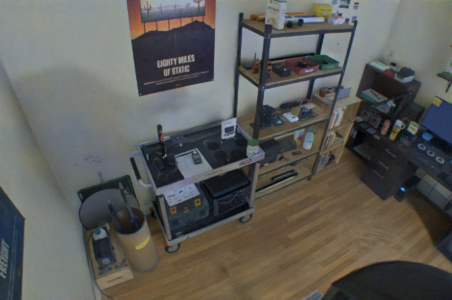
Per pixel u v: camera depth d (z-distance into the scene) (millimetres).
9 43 1275
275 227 2590
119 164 2161
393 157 2560
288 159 2665
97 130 1886
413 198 2862
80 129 1813
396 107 2761
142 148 2081
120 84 1770
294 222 2636
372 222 2617
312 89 2653
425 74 2552
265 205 2802
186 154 2062
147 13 1566
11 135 1234
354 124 3318
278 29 1662
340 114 2726
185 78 1984
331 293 539
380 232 2517
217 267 2256
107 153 2043
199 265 2266
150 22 1610
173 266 2247
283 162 2629
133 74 1774
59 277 1300
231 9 1812
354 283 451
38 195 1416
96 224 2315
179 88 2014
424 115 2693
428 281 401
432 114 2381
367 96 3052
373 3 2396
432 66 2457
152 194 2423
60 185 1989
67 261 1543
